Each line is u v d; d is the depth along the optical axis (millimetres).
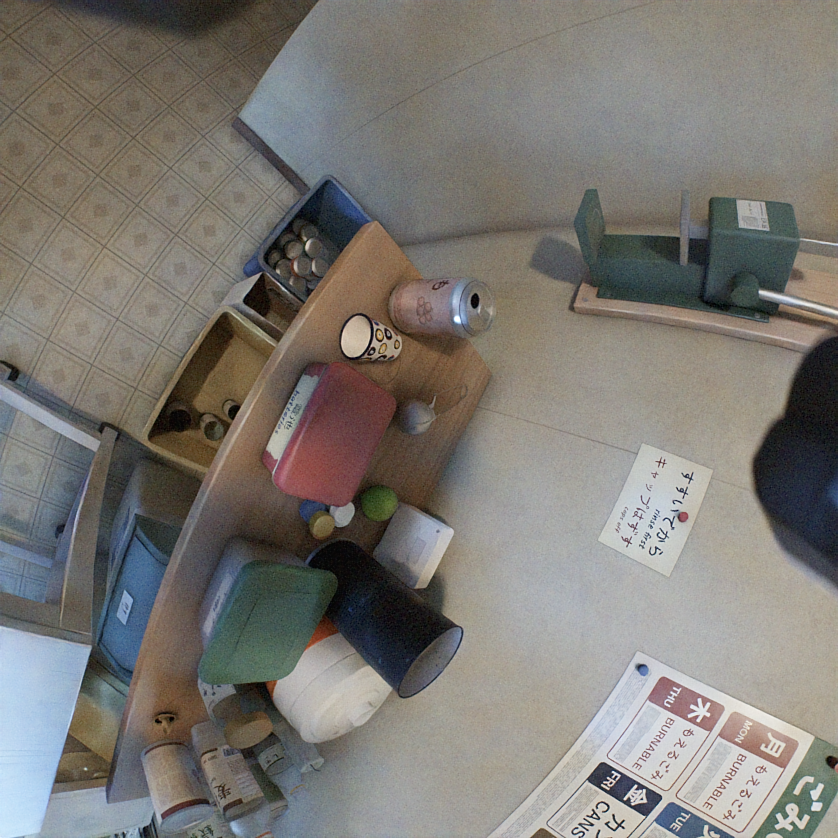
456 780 309
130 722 230
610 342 475
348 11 319
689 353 389
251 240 885
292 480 277
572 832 202
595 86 320
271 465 292
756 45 140
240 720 249
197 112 600
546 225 669
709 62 192
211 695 268
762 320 309
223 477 289
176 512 646
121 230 601
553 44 285
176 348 825
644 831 165
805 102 152
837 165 177
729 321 345
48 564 501
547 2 226
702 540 297
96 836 293
